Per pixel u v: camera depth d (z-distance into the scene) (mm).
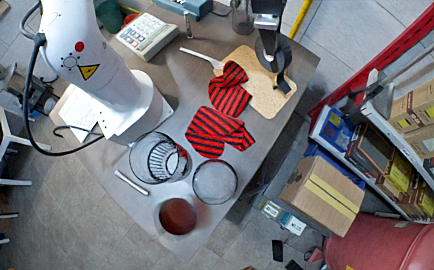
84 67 164
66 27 123
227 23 461
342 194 468
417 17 248
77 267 824
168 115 380
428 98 260
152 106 324
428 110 271
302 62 429
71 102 387
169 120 382
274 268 878
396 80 452
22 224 862
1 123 645
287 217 719
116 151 362
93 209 957
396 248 361
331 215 455
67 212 936
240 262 894
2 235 764
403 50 341
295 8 540
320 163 499
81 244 880
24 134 1084
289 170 628
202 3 415
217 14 459
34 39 105
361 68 541
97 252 875
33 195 946
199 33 450
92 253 869
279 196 590
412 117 329
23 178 976
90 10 159
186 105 392
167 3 451
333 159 1058
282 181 617
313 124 851
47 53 123
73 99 390
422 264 233
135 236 925
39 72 1035
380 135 675
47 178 994
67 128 375
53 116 384
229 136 360
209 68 418
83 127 369
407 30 291
